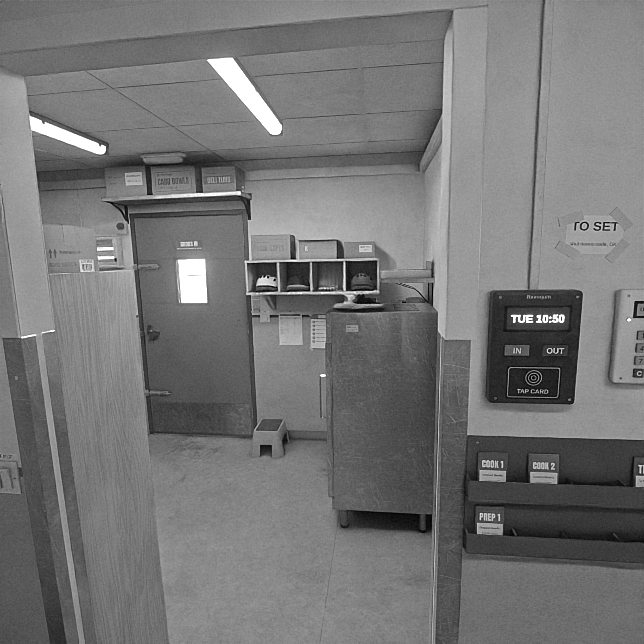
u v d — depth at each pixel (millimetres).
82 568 1136
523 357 777
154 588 1575
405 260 3465
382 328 2310
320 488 3015
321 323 3639
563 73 724
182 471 3295
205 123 2524
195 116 2397
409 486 2442
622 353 765
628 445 810
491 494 830
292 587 2105
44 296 1011
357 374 2370
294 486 3048
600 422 814
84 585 1143
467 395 836
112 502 1326
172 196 3316
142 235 3717
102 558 1275
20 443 989
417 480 2430
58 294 1101
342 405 2412
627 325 756
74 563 1106
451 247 790
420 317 2274
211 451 3633
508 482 823
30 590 1062
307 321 3653
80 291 1184
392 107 2318
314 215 3497
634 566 853
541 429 831
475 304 801
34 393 978
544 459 829
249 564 2271
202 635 1839
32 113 2233
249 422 3883
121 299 1377
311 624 1887
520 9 716
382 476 2453
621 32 703
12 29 825
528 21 718
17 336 938
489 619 913
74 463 1159
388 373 2347
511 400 793
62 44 818
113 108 2237
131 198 3361
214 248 3654
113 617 1326
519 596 895
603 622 881
